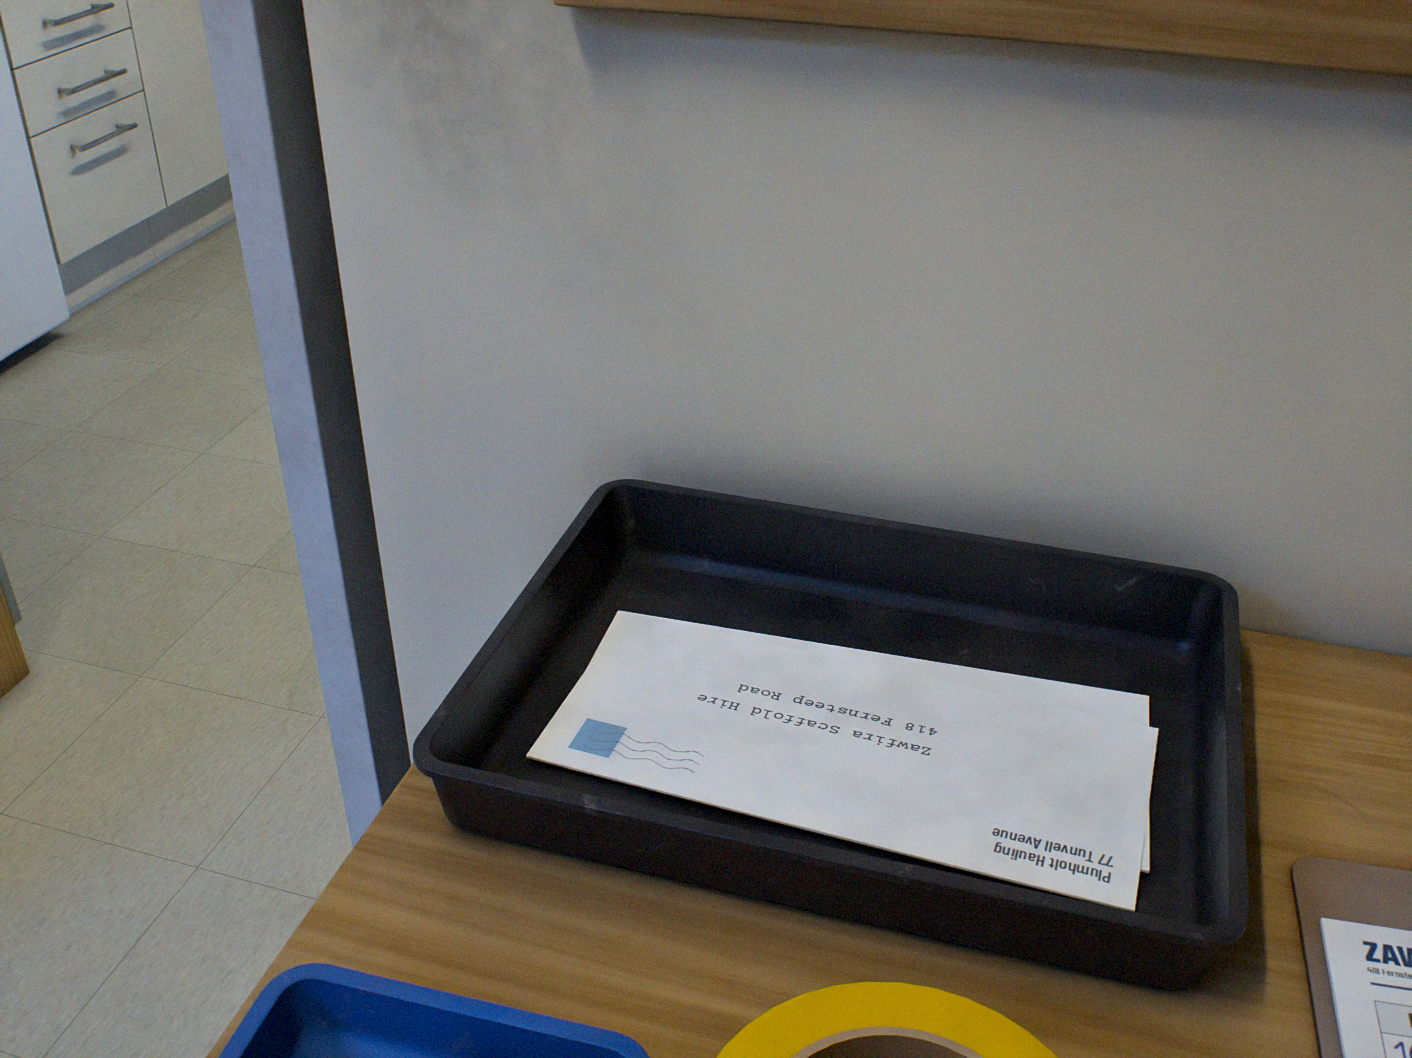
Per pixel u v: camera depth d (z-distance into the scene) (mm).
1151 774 549
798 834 526
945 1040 393
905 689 593
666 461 694
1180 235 563
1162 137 545
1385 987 460
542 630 604
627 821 483
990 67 550
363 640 839
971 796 538
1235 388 590
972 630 637
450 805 516
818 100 578
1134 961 457
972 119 563
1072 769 551
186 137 3327
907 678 600
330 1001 441
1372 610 624
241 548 2313
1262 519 617
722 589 663
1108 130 550
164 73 3208
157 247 3391
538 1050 425
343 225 677
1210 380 591
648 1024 454
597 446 702
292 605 2176
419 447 736
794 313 632
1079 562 622
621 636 623
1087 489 635
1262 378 584
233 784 1829
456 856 517
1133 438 615
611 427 693
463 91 622
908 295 611
